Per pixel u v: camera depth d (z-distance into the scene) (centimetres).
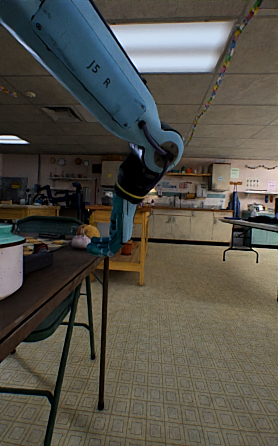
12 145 493.0
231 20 146.3
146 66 198.6
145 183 31.7
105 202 220.7
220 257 361.5
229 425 76.1
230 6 136.6
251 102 253.8
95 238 44.1
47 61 19.2
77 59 18.7
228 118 300.1
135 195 33.7
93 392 87.3
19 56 191.9
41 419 75.2
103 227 492.9
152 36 163.6
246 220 276.1
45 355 107.4
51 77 222.0
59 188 548.1
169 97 251.7
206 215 477.1
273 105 258.1
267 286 225.3
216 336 130.7
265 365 107.3
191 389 90.9
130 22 151.6
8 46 180.3
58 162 563.2
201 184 533.8
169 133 27.6
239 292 205.1
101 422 75.2
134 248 289.8
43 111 304.0
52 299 29.0
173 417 78.2
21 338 22.2
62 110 308.2
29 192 560.4
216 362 107.9
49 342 117.8
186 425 75.5
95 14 18.6
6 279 25.1
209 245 485.5
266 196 508.9
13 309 23.2
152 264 297.6
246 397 88.1
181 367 103.4
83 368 100.0
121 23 152.7
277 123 309.3
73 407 80.4
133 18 148.6
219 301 182.6
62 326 134.1
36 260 36.9
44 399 83.1
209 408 82.5
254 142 396.5
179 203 539.4
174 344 121.1
